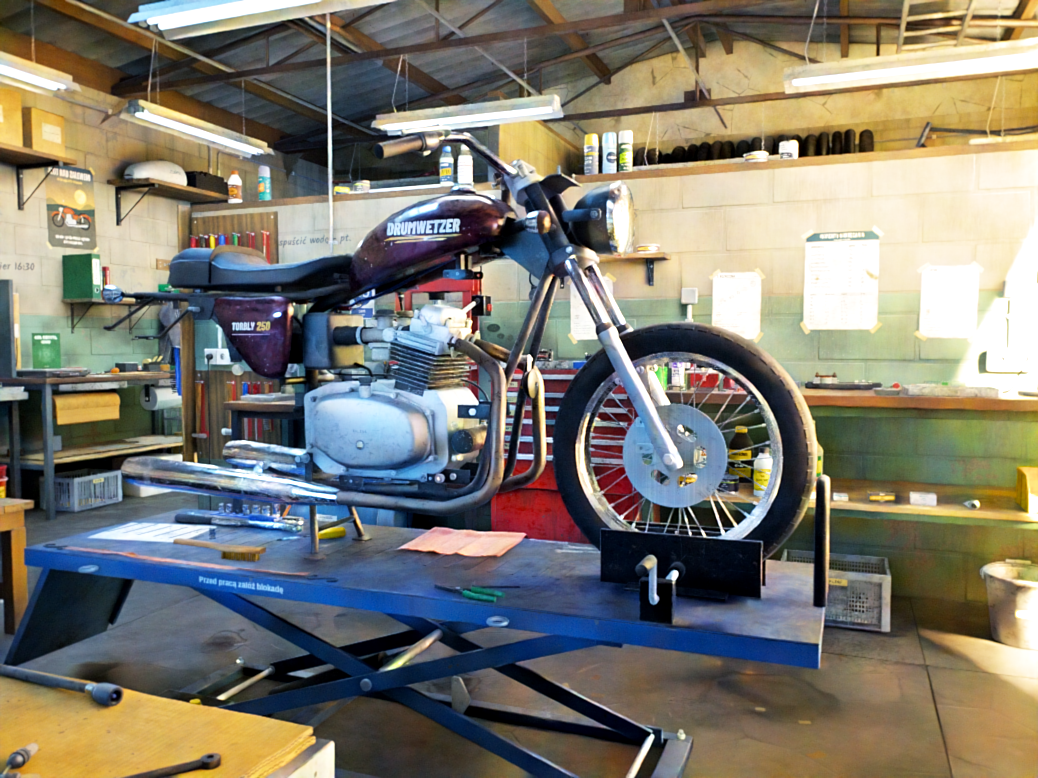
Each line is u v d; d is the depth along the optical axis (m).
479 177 8.728
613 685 2.718
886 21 6.347
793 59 7.572
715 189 3.872
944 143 7.151
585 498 2.056
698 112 7.902
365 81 7.646
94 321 6.422
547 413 3.738
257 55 6.728
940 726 2.431
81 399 5.566
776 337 3.809
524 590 1.966
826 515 1.823
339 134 8.933
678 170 3.928
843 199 3.677
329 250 4.648
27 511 5.587
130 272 6.737
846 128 7.425
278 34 6.422
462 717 2.043
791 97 6.630
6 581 3.197
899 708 2.542
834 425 3.739
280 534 2.552
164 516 2.824
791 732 2.387
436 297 4.083
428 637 2.394
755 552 1.891
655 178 3.970
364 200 4.551
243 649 3.046
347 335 2.236
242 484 2.194
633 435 1.993
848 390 3.406
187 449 4.990
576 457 2.062
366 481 2.520
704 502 3.324
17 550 3.198
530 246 2.098
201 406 5.008
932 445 3.598
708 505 3.319
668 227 3.961
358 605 1.989
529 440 3.750
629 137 4.032
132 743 0.761
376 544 2.422
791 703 2.579
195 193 6.876
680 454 1.956
